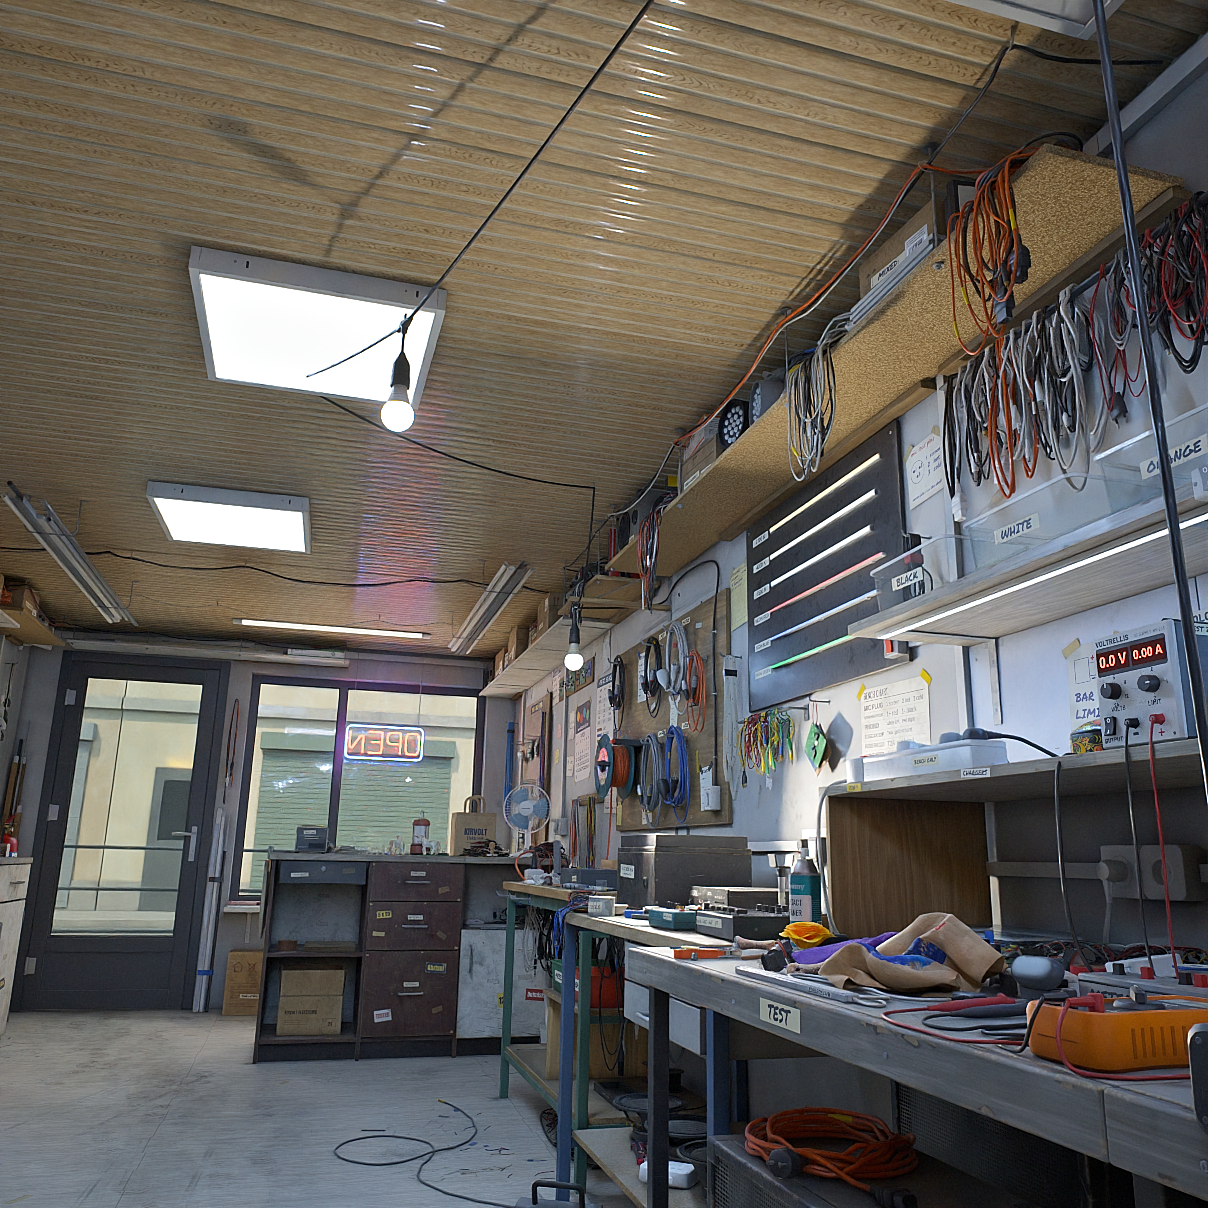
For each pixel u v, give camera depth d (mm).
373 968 4818
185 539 4371
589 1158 3263
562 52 1757
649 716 4166
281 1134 3462
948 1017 1043
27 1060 4559
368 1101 3953
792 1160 1324
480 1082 4329
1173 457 1349
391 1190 2910
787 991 1236
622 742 4154
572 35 1721
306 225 2256
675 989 1556
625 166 2045
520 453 3518
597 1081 3475
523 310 2593
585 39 1733
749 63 1772
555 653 5539
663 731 3709
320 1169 3089
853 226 2231
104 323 2696
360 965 4932
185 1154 3208
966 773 1529
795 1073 2739
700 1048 1895
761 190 2115
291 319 2547
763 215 2191
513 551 4640
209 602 5708
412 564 4896
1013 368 2042
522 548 4591
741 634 3362
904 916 1944
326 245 2336
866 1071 2403
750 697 3213
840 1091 2508
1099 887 1749
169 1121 3594
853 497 2682
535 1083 3520
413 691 7063
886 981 1229
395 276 2450
